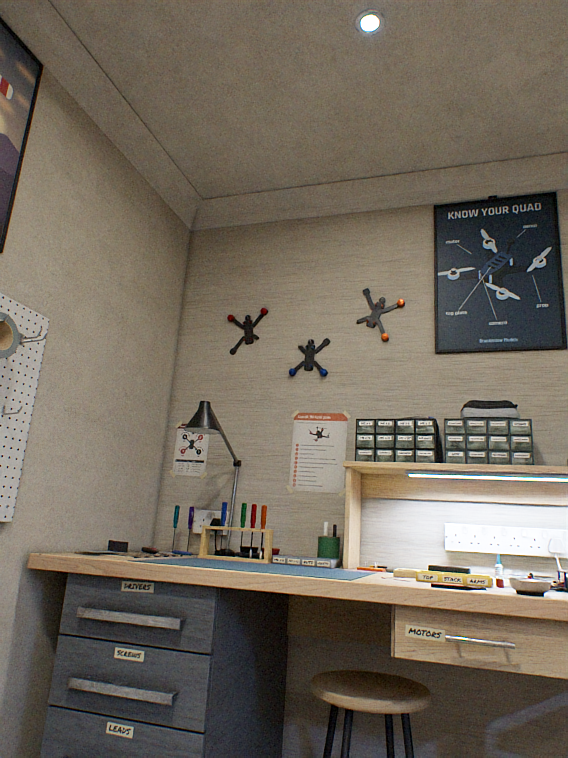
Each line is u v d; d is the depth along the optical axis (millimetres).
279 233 2449
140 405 2162
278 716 1842
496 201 2183
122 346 2057
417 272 2208
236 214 2525
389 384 2119
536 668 1171
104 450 1941
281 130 2052
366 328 2208
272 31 1650
